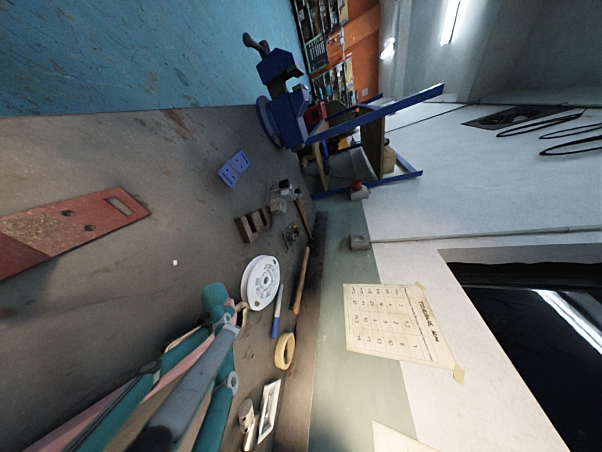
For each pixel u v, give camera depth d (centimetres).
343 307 49.3
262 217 36.4
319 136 81.4
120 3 74.9
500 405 27.1
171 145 20.3
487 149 85.7
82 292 12.4
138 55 79.1
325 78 593.0
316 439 31.5
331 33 508.9
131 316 14.8
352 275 56.8
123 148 15.9
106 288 13.6
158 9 91.7
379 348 38.6
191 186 22.2
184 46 104.8
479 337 34.0
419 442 27.1
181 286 19.2
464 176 75.7
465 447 25.4
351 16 476.2
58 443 10.0
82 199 12.9
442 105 186.8
